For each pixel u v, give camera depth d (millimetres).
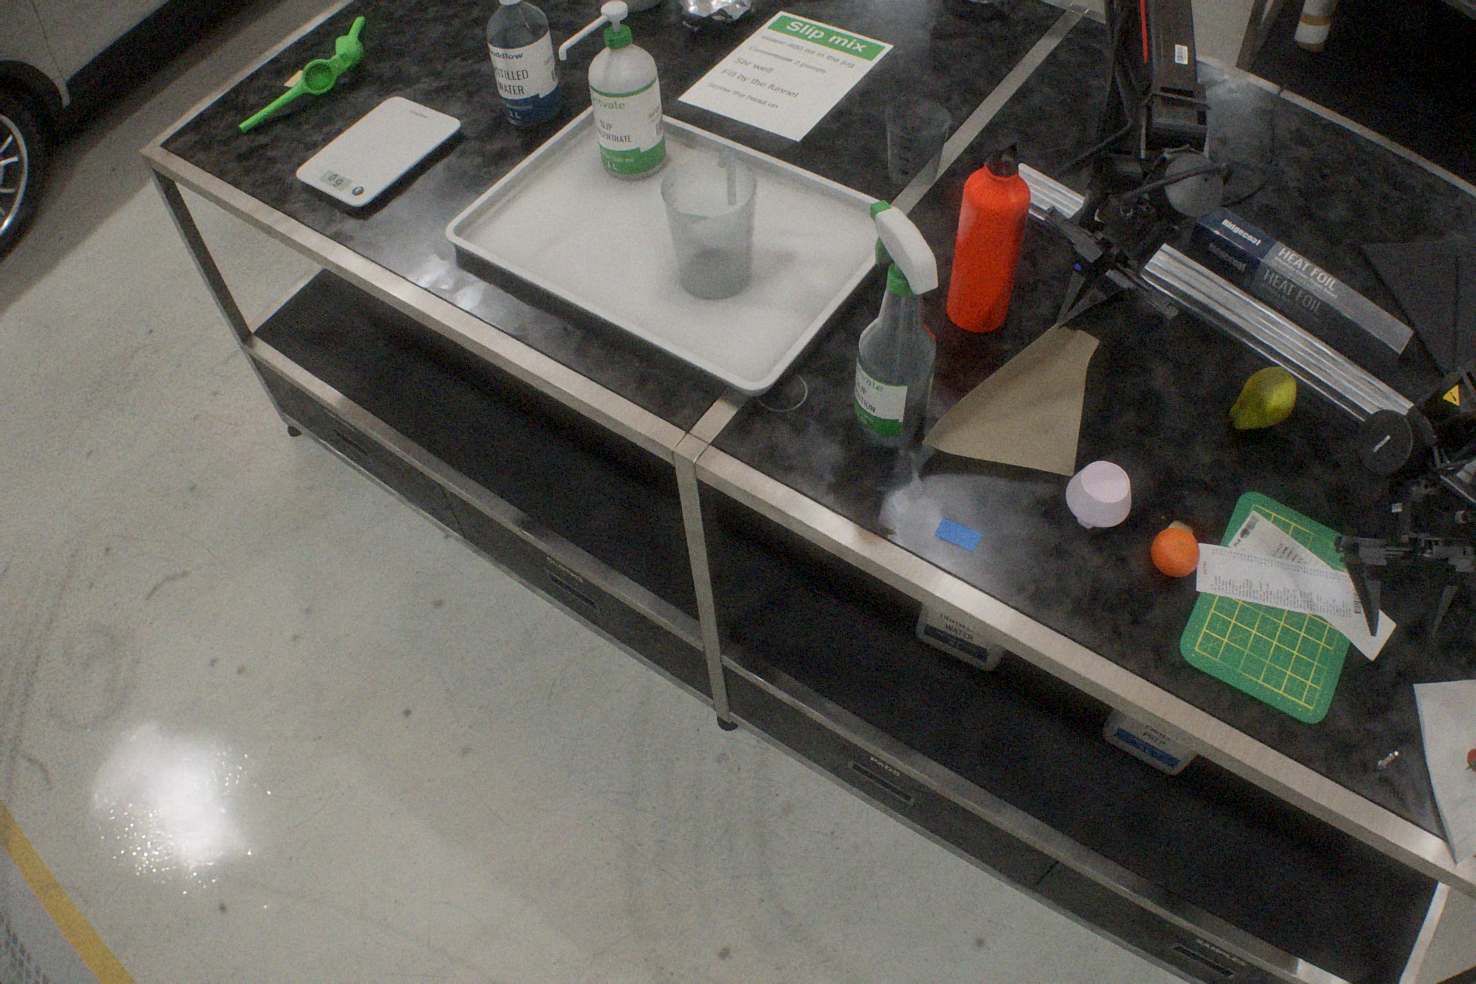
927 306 1288
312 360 1937
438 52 1656
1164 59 998
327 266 1396
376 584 2021
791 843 1723
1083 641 1030
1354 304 1213
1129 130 1057
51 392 2349
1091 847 1390
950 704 1522
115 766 1787
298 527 2100
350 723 1854
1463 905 1553
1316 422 1176
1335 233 1366
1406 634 1013
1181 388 1209
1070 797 1433
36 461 2223
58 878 1638
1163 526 1102
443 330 1311
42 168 2658
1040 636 1035
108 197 2796
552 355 1258
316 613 1985
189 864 1683
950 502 1127
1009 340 1254
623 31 1274
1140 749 1423
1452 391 882
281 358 1942
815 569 1656
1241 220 1298
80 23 2533
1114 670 1011
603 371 1242
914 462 1158
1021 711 1512
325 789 1779
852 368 1235
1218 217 1300
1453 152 2279
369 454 1962
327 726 1850
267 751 1819
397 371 1911
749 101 1533
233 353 2387
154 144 1575
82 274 2600
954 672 1551
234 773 1791
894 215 991
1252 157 1458
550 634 1955
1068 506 1120
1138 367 1228
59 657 1921
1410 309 1275
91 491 2166
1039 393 1205
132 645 1942
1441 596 916
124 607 1992
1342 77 2441
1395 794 913
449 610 1986
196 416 2280
